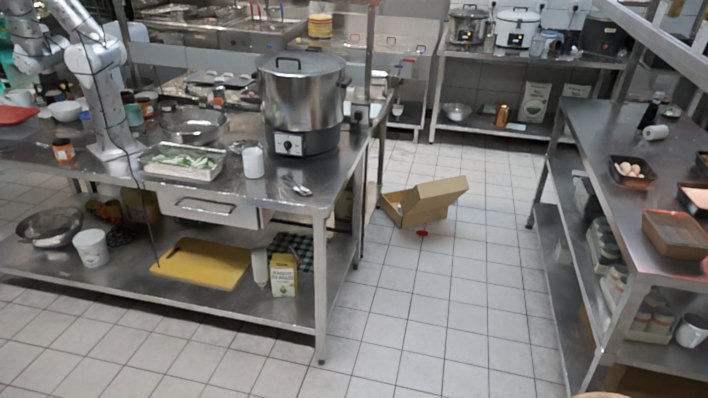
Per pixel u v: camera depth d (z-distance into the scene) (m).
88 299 2.418
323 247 1.729
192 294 2.154
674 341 1.582
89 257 2.257
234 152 1.915
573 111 2.432
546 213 2.879
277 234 2.574
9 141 1.975
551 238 2.653
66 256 2.367
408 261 2.752
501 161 3.939
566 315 2.137
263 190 1.691
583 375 1.859
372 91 2.750
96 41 1.727
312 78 1.721
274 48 4.019
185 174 1.729
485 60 4.334
